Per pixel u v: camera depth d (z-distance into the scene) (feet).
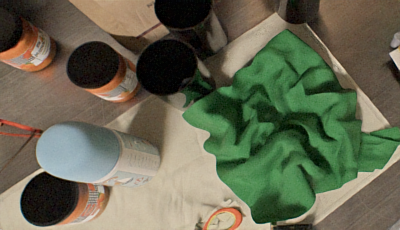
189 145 1.743
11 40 1.607
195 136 1.754
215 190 1.690
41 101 1.802
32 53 1.725
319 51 1.866
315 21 1.912
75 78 1.557
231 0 1.943
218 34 1.691
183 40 1.608
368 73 1.838
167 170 1.713
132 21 1.643
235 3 1.939
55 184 1.441
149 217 1.660
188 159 1.726
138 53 1.866
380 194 1.688
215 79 1.827
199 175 1.707
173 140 1.749
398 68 1.845
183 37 1.572
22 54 1.687
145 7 1.621
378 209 1.671
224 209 1.646
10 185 1.699
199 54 1.763
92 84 1.551
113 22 1.590
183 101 1.540
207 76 1.604
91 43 1.598
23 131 1.764
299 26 1.901
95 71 1.565
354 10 1.928
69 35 1.892
